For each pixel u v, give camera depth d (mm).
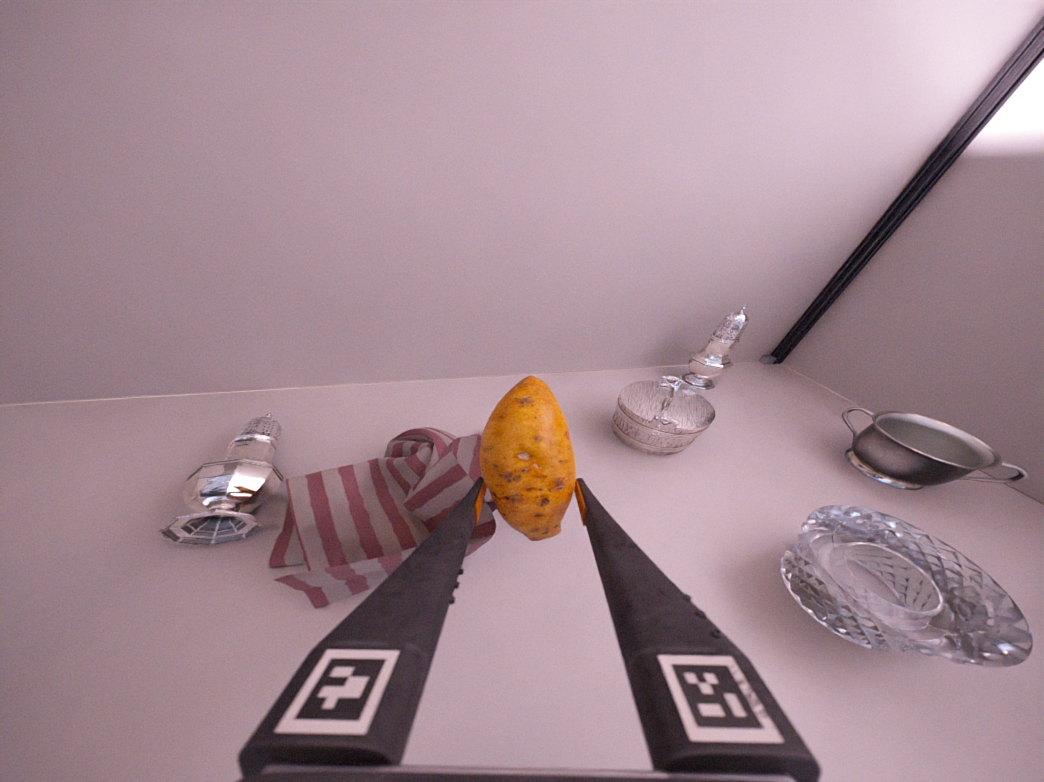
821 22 311
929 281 461
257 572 264
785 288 549
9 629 222
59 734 185
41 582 247
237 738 188
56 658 212
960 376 443
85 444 362
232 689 205
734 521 339
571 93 309
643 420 380
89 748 181
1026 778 198
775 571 296
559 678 221
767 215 444
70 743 182
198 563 266
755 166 394
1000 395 413
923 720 217
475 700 209
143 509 302
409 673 81
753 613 265
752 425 484
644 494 360
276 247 347
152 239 320
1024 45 359
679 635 90
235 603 245
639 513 338
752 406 528
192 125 271
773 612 267
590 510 158
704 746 66
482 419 450
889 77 357
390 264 384
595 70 301
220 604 243
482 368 531
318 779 57
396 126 299
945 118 402
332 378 482
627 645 92
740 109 348
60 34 228
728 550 310
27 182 274
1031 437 395
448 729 197
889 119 389
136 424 394
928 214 455
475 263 405
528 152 335
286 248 350
